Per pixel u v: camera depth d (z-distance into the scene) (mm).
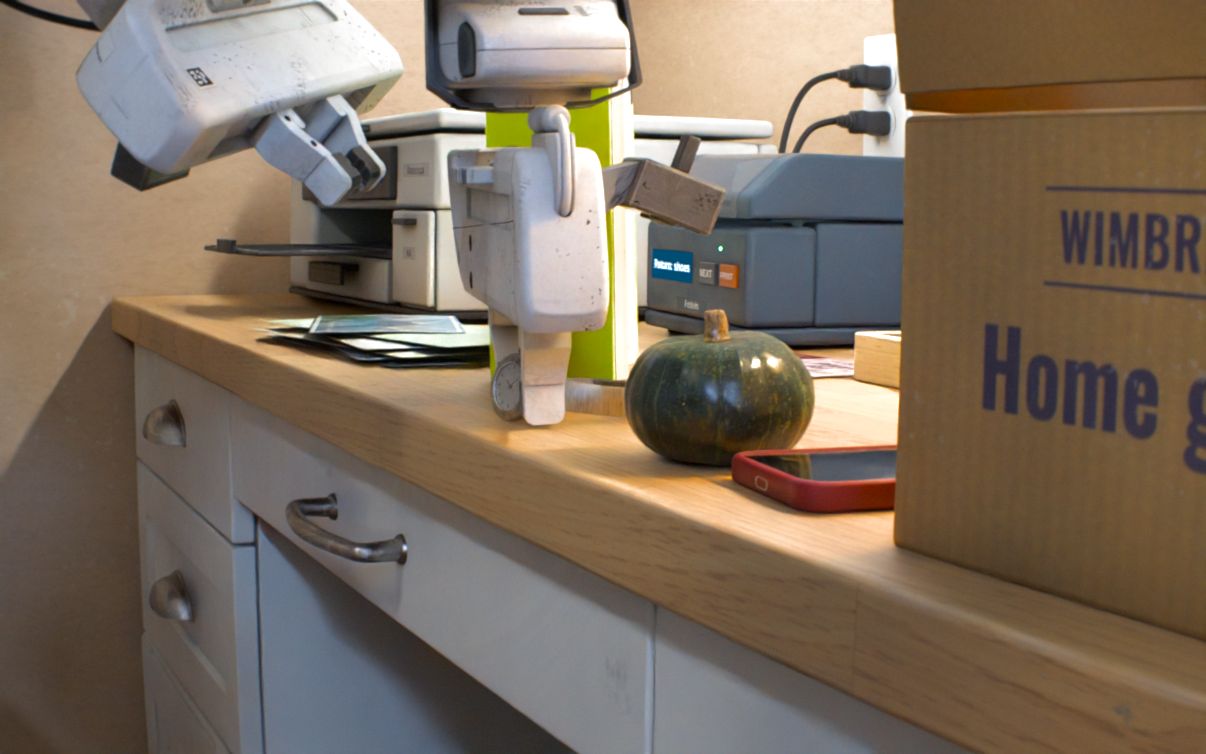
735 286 1111
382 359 1005
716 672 560
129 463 1671
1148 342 386
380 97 845
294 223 1634
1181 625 377
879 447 616
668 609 547
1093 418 405
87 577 1661
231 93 703
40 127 1594
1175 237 376
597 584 645
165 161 684
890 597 431
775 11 1547
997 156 435
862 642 442
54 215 1610
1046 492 422
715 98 1659
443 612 808
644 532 560
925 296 466
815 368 995
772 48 1555
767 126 1412
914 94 476
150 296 1651
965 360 451
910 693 422
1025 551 430
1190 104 532
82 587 1659
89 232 1629
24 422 1617
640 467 627
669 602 545
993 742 391
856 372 937
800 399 619
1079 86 508
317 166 747
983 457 445
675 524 539
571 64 659
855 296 1133
